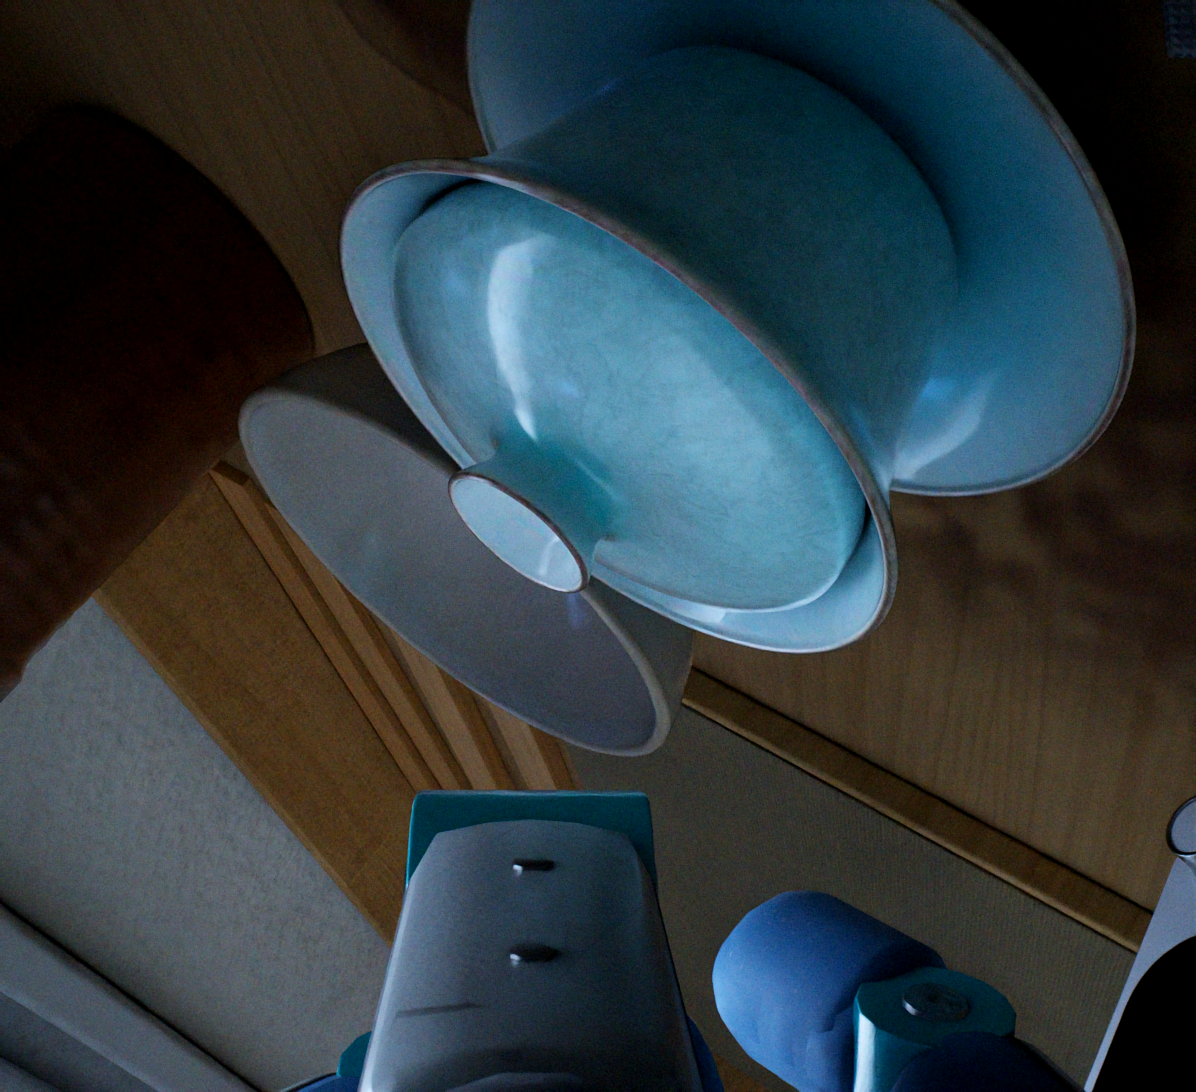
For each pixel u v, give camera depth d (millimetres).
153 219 413
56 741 685
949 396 265
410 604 425
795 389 186
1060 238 218
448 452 271
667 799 562
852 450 190
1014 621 340
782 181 205
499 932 71
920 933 503
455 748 723
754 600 232
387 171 207
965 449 267
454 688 654
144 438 416
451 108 320
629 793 96
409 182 213
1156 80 208
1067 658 338
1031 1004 489
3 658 406
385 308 250
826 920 140
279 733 775
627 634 319
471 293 209
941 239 222
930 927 492
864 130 215
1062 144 194
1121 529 290
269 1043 959
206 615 689
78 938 758
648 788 566
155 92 401
